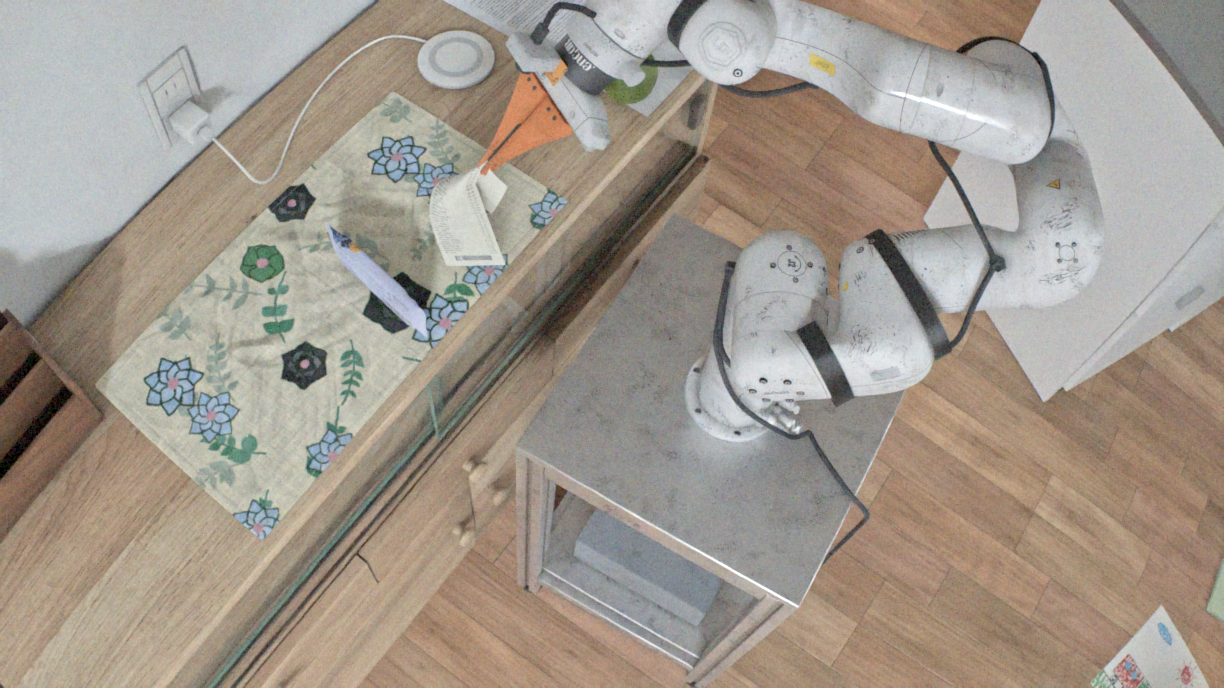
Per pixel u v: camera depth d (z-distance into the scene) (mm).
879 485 2000
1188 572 1940
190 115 1107
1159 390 2145
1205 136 1390
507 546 1899
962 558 1939
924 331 925
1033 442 2064
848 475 1241
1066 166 875
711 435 1254
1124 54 1503
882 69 827
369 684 1761
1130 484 2031
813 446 1256
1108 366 2163
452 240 1091
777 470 1239
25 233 1003
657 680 1802
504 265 1147
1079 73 1634
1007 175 1950
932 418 2075
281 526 996
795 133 2391
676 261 1364
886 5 2631
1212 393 2152
